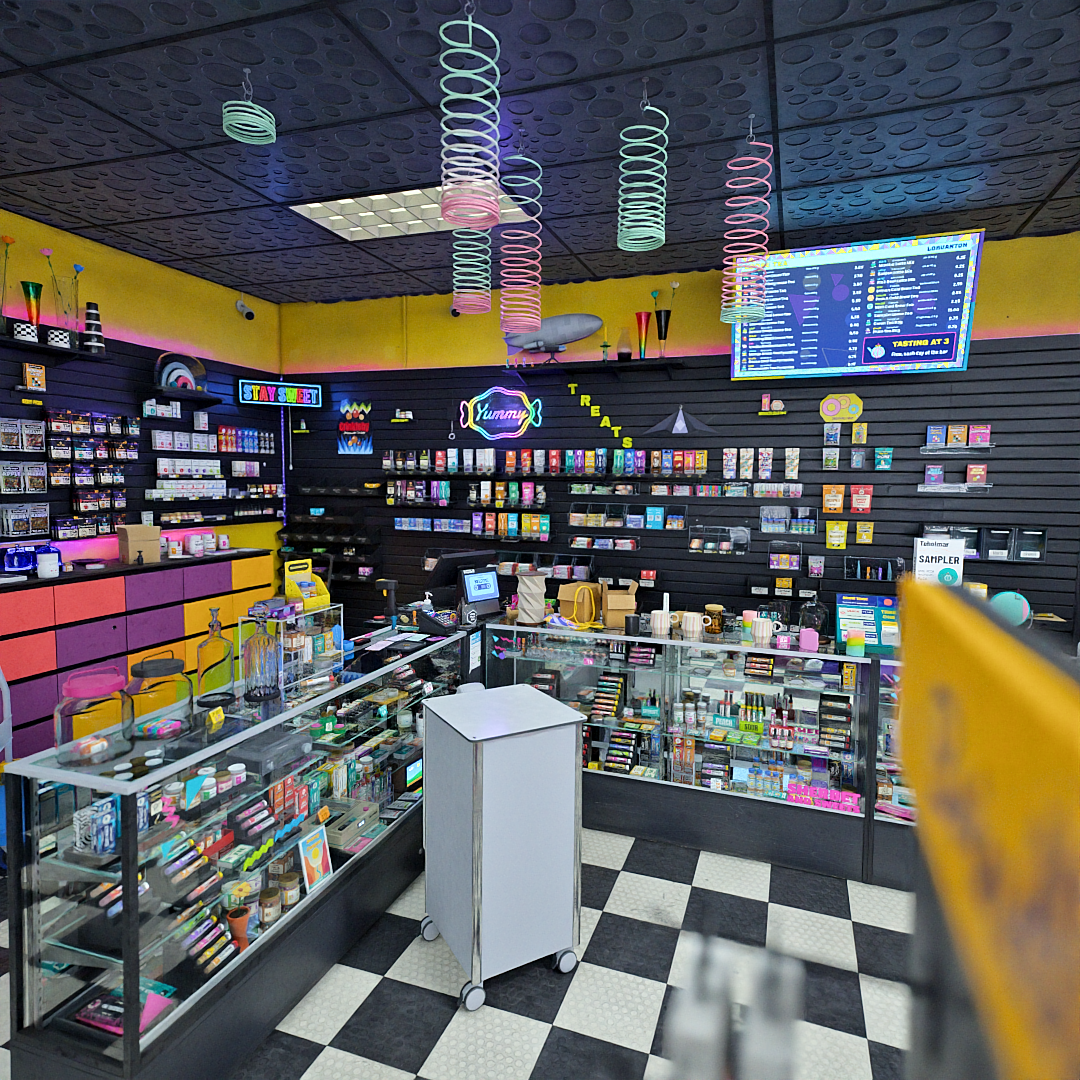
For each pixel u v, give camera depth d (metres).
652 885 2.959
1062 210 3.750
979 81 2.548
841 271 4.010
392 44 2.338
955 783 0.307
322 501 5.845
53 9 2.236
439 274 4.930
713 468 4.760
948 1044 0.369
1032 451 4.154
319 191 3.538
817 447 4.548
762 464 4.536
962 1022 0.341
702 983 0.427
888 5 2.146
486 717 2.380
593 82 2.533
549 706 2.500
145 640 4.224
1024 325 4.138
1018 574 4.224
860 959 2.545
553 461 4.966
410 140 2.982
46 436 4.084
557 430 5.111
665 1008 2.293
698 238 4.136
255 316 5.623
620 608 3.430
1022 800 0.220
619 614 3.455
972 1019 0.324
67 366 4.218
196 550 4.871
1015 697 0.229
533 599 3.499
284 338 5.867
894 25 2.236
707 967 0.455
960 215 3.796
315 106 2.735
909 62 2.429
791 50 2.360
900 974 2.478
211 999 1.956
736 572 4.762
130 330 4.611
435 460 5.464
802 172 3.261
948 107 2.724
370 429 5.633
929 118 2.802
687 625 3.265
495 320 5.228
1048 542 4.163
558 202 3.616
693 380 4.776
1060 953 0.188
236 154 3.161
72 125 2.950
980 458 4.255
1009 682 0.236
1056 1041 0.190
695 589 4.864
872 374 4.125
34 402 4.051
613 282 4.912
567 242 4.220
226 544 5.199
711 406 4.734
